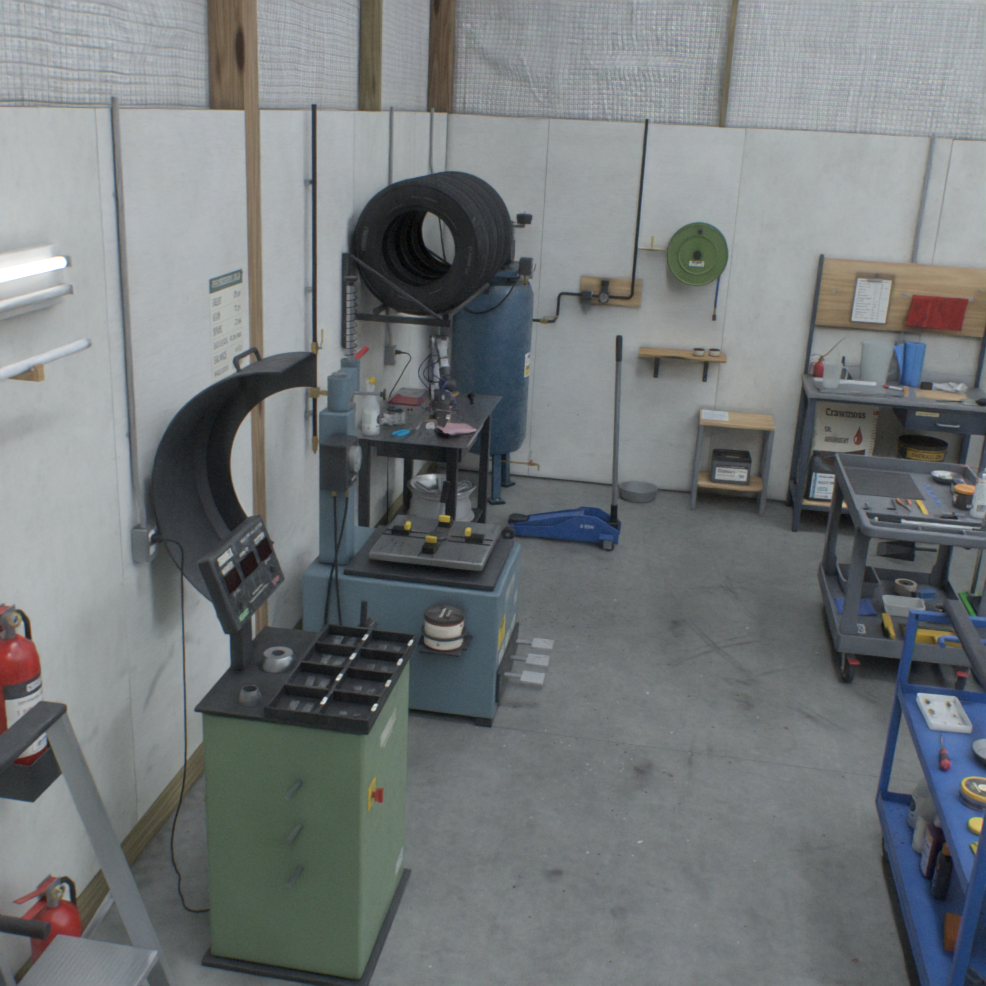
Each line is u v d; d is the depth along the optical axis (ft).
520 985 11.005
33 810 10.212
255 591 10.650
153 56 11.870
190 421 12.044
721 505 24.930
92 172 10.123
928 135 22.922
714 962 11.432
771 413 24.756
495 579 15.185
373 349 20.029
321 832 10.398
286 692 10.481
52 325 9.727
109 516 11.069
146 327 11.441
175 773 13.277
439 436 18.782
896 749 15.512
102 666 11.234
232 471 14.090
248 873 10.683
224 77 13.274
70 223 9.848
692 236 23.264
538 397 25.534
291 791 10.013
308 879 10.586
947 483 18.551
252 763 10.295
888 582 19.633
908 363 23.398
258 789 10.371
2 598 9.391
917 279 23.261
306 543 17.335
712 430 25.092
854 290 23.492
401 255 19.076
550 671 17.183
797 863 13.023
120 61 11.170
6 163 8.850
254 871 10.664
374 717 10.113
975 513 16.982
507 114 24.192
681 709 16.274
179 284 12.090
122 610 11.539
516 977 11.104
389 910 11.837
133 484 11.458
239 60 13.185
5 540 9.350
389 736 11.024
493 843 13.105
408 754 14.808
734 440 25.076
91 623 10.927
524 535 22.380
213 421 12.517
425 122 22.142
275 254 14.812
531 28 23.576
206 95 13.288
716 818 13.784
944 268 23.108
